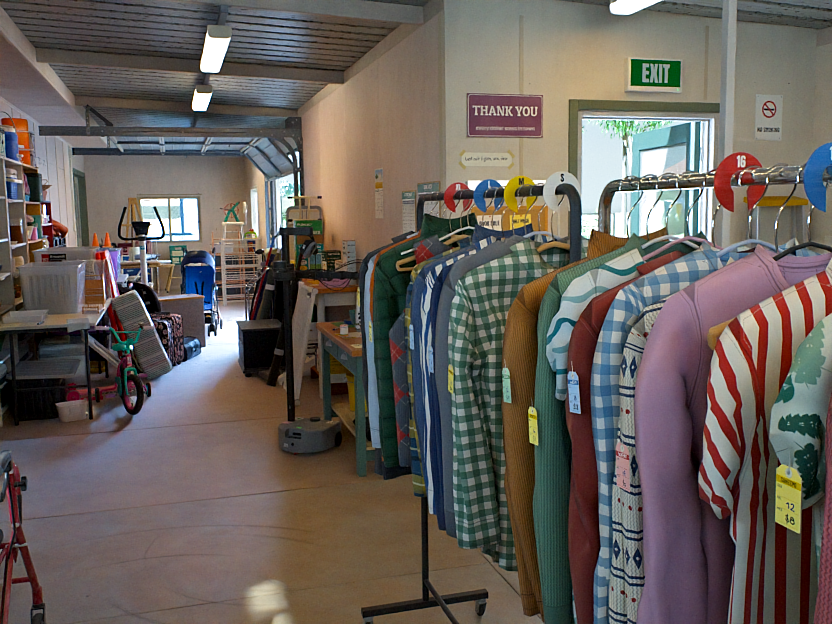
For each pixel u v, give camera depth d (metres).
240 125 11.337
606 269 1.310
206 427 5.786
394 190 5.572
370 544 3.718
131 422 5.957
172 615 3.090
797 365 0.816
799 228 5.106
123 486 4.561
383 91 5.724
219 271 13.909
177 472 4.792
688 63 4.867
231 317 11.814
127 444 5.390
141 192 15.908
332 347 5.279
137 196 15.893
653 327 1.045
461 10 4.437
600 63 4.705
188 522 4.015
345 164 7.066
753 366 0.914
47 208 8.984
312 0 4.572
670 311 1.042
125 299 7.301
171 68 6.552
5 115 8.204
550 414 1.350
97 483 4.618
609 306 1.222
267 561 3.554
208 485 4.555
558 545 1.380
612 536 1.169
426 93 4.786
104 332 7.519
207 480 4.641
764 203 4.971
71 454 5.184
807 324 0.936
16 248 7.256
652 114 4.836
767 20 4.889
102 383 7.345
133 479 4.678
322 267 7.375
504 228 4.636
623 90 4.765
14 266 6.970
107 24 5.435
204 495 4.395
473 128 4.521
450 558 3.556
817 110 5.129
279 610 3.116
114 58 6.425
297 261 7.416
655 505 1.048
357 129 6.562
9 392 6.492
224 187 16.342
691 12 4.747
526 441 1.470
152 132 8.799
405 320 2.148
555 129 4.671
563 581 1.391
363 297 2.623
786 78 5.072
